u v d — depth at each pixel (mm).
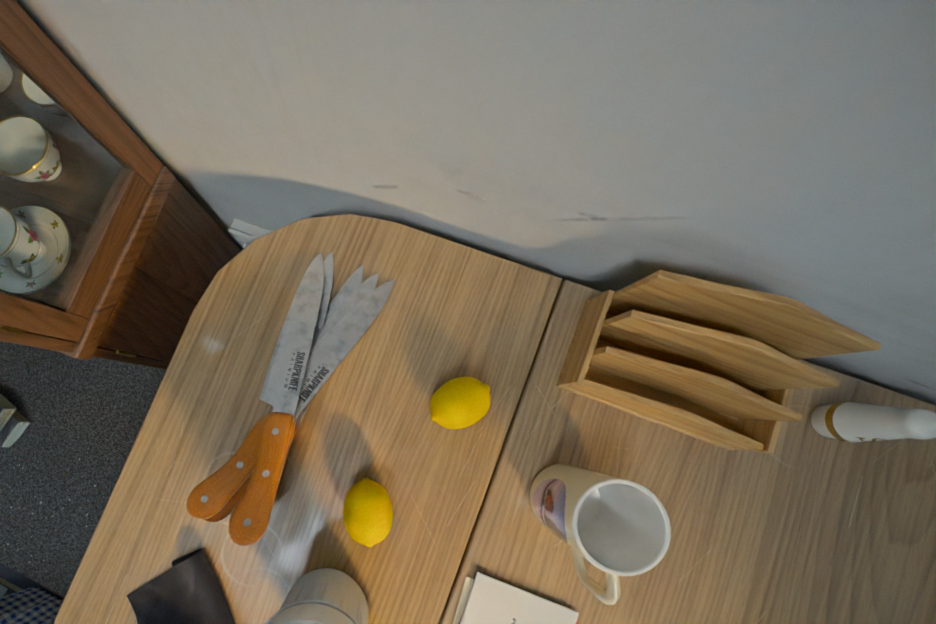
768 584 371
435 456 403
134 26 333
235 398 423
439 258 427
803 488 379
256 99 365
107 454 1182
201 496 326
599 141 270
